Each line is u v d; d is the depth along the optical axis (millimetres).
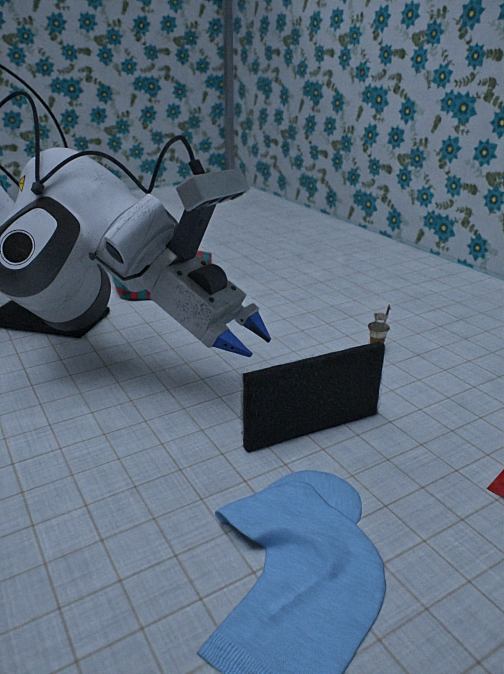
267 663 362
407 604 404
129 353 735
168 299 577
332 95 1245
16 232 564
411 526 470
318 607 398
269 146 1508
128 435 579
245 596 408
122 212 577
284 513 469
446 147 1015
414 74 1038
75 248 578
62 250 568
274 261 1055
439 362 716
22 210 573
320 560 429
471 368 703
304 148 1377
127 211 578
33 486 511
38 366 704
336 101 1238
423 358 726
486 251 993
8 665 363
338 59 1202
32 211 568
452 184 1023
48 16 1311
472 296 909
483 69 916
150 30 1439
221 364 710
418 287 942
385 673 359
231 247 1129
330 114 1265
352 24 1143
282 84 1393
